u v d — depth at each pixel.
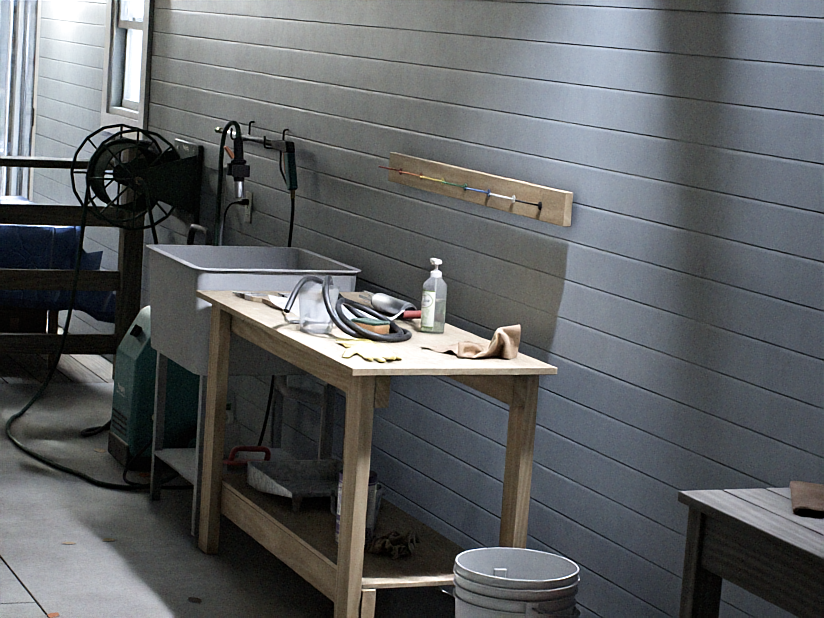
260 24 7.758
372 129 6.736
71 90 10.387
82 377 9.195
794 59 4.517
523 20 5.735
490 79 5.926
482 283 5.963
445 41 6.214
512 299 5.783
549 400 5.572
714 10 4.821
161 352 6.855
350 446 5.314
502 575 5.270
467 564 5.216
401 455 6.493
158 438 7.016
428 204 6.319
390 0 6.608
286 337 5.639
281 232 7.524
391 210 6.585
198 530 6.608
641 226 5.125
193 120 8.512
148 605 5.824
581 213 5.414
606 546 5.274
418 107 6.395
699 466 4.865
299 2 7.374
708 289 4.835
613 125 5.260
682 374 4.939
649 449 5.079
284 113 7.507
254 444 7.777
